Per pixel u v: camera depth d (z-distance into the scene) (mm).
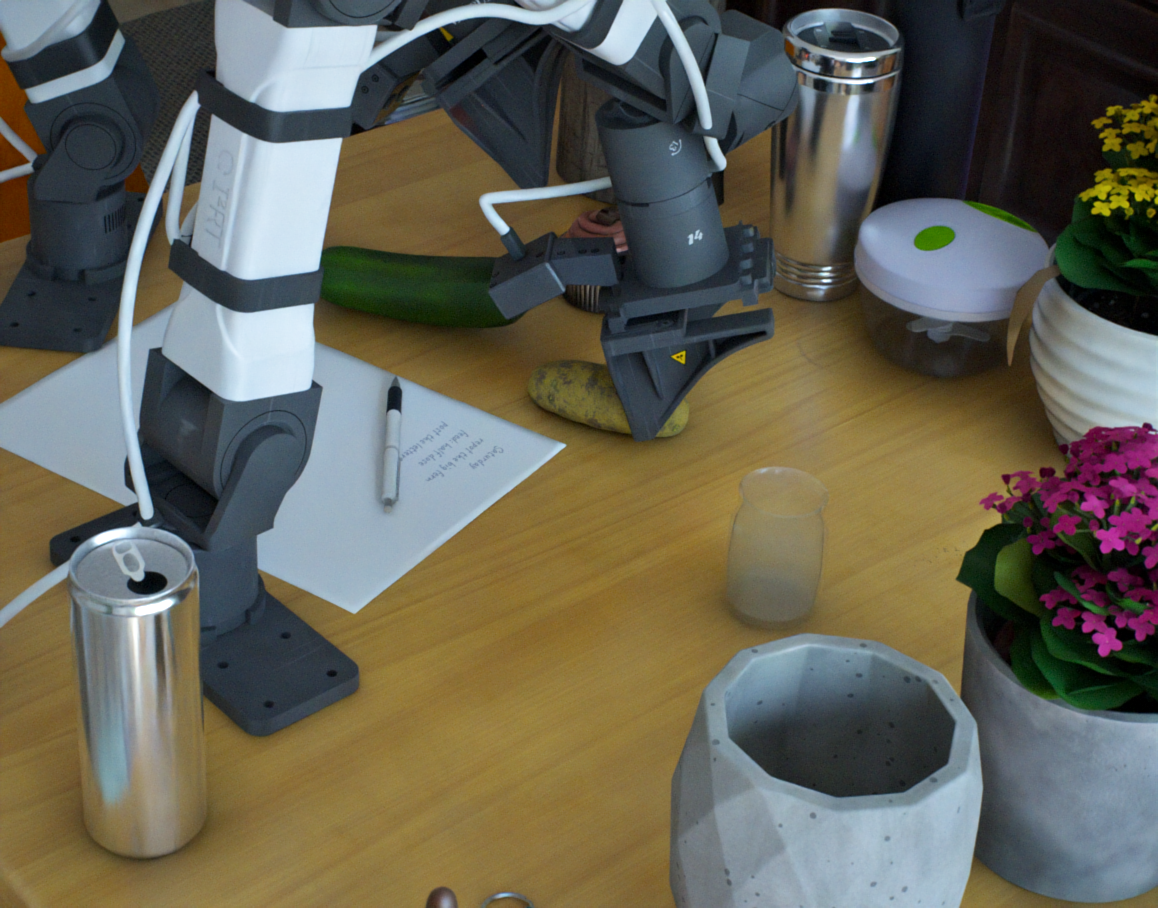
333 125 1123
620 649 1257
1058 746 1061
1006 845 1114
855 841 913
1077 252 1369
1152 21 2641
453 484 1377
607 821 1144
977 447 1448
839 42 1520
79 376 1449
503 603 1285
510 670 1236
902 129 1572
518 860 1117
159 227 1616
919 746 1009
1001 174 2890
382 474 1372
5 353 1467
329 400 1444
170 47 3636
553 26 1226
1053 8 2743
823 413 1469
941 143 1573
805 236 1558
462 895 1095
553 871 1112
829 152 1515
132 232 1586
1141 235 1352
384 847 1119
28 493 1343
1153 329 1409
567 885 1105
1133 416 1365
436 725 1195
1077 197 1425
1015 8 2778
